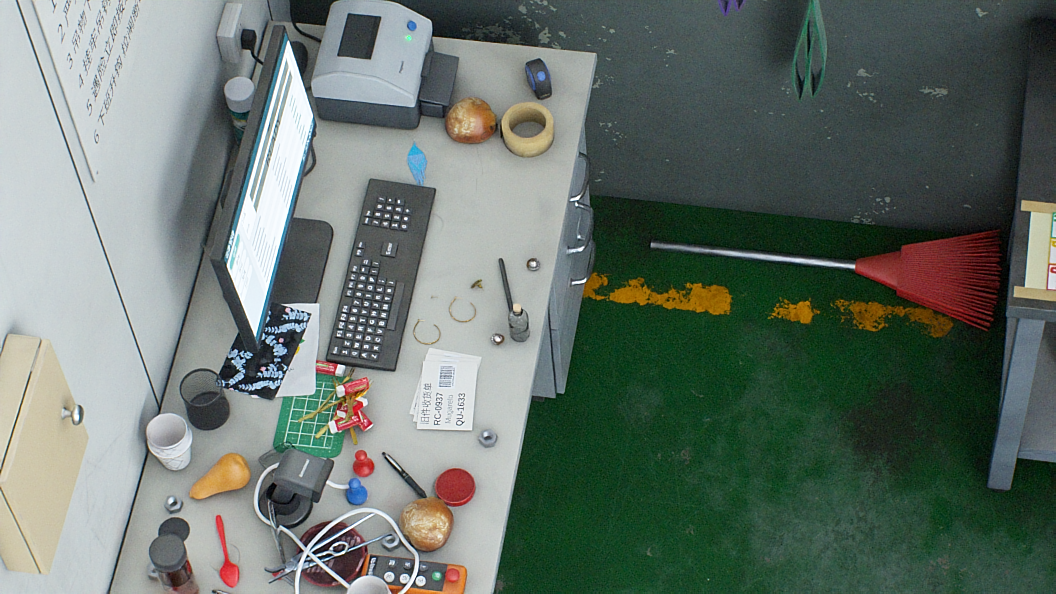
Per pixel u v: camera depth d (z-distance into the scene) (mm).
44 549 4255
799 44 5406
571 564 5702
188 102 5062
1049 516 5702
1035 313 5037
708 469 5808
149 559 4921
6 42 4019
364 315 5156
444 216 5295
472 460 4995
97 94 4474
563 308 5673
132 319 4854
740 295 6043
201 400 5094
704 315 6019
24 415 4089
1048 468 5764
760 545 5702
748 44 5631
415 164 5364
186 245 5164
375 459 5008
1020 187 5174
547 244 5246
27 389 4114
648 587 5663
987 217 6025
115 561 4923
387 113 5367
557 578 5686
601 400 5915
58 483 4289
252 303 4956
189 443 4955
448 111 5433
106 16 4474
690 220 6159
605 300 6055
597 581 5677
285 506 4910
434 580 4827
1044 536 5677
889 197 6022
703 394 5909
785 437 5840
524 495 5798
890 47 5559
